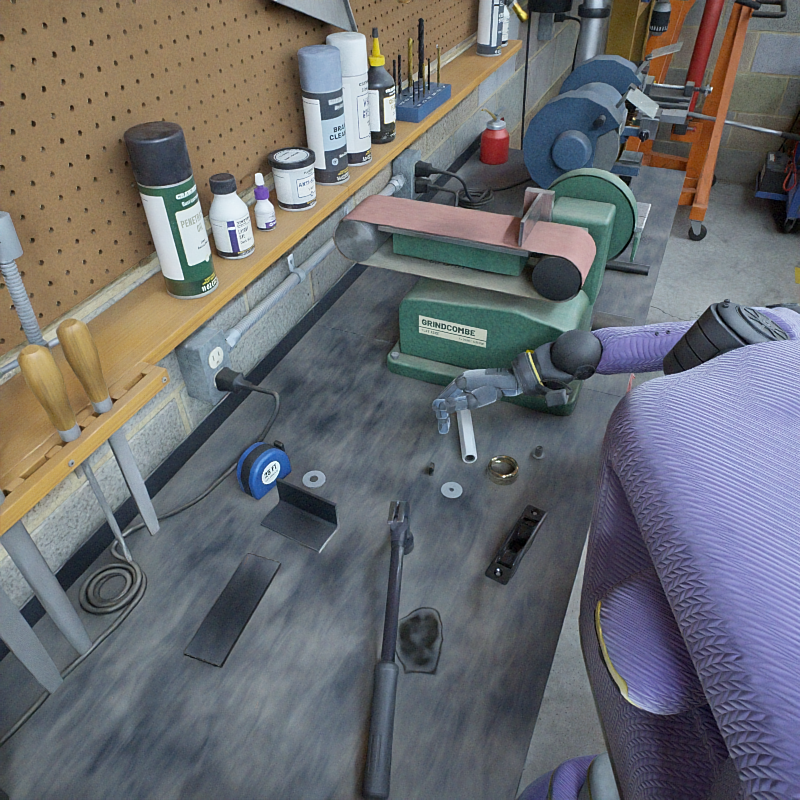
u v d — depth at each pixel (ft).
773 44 11.571
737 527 1.519
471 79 5.135
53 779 2.277
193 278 2.717
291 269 3.926
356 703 2.455
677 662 1.649
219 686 2.514
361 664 2.569
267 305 3.679
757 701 1.289
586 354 2.965
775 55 11.653
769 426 1.728
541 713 5.322
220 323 3.485
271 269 3.814
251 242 3.020
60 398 2.018
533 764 5.033
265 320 3.884
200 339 3.179
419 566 2.907
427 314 3.669
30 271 2.268
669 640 1.680
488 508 3.148
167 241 2.600
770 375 1.851
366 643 2.636
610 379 3.864
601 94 5.211
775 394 1.793
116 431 2.325
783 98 11.988
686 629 1.522
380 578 2.864
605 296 4.549
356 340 4.213
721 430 1.738
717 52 11.965
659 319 9.536
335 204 3.538
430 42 4.891
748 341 2.081
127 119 2.492
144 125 2.460
